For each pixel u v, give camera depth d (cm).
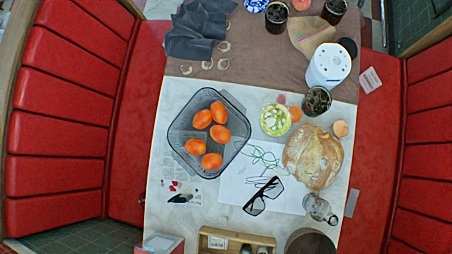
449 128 74.2
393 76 108.3
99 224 97.4
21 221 54.7
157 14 157.9
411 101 101.1
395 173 109.1
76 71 76.3
